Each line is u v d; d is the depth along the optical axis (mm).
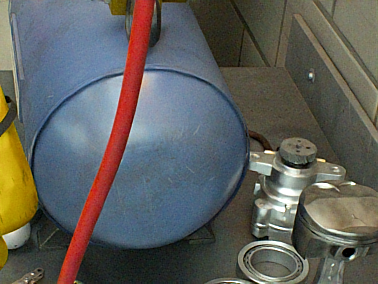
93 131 976
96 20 1082
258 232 1175
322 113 1403
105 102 979
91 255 1132
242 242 1178
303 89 1477
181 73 1002
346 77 1378
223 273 1127
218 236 1183
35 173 1027
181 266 1130
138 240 1034
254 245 1142
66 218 1037
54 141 997
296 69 1506
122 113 694
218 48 2056
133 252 1143
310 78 1435
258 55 1781
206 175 1006
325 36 1453
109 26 1065
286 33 1625
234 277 1123
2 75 1458
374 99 1287
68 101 991
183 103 990
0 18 1637
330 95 1371
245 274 1098
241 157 1057
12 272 1095
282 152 1148
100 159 974
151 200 1001
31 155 1026
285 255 1139
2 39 1655
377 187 1224
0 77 1452
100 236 1029
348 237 926
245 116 1423
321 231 935
